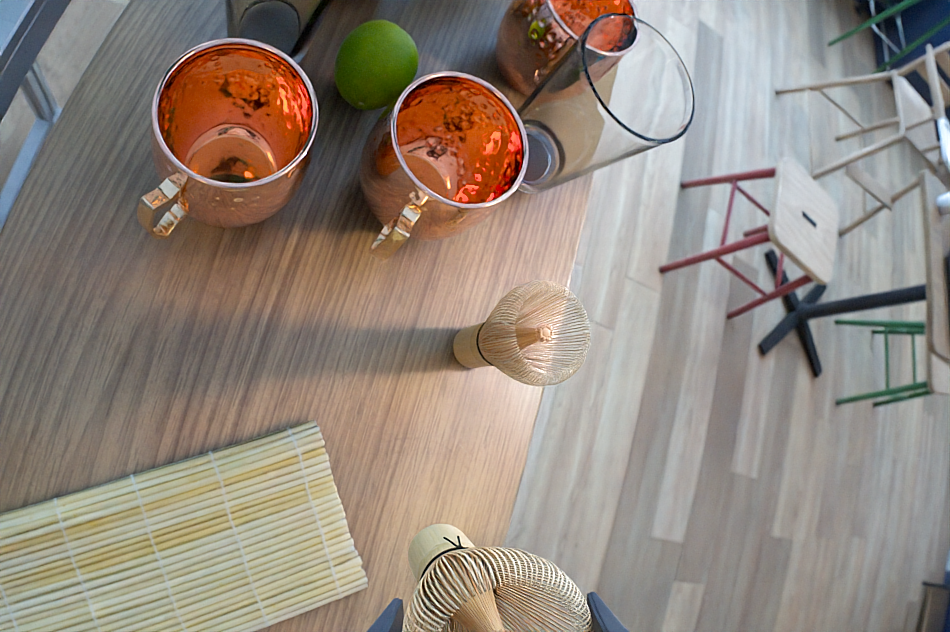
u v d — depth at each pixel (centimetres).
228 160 36.2
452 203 31.7
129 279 32.6
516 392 42.9
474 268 42.9
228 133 36.3
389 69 36.4
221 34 37.0
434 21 44.7
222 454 32.9
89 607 27.8
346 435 37.2
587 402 170.7
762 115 232.8
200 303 34.4
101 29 124.6
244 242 36.1
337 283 38.4
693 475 185.0
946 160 161.4
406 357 39.7
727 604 185.2
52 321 30.1
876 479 237.3
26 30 30.7
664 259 192.3
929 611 245.0
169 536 30.7
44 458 28.8
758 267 214.5
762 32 246.3
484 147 39.6
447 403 40.5
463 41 45.6
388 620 16.1
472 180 41.4
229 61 30.2
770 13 253.7
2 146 111.2
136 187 33.4
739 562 190.1
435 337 40.9
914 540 251.1
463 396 41.1
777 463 205.0
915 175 302.9
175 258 34.0
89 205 32.0
